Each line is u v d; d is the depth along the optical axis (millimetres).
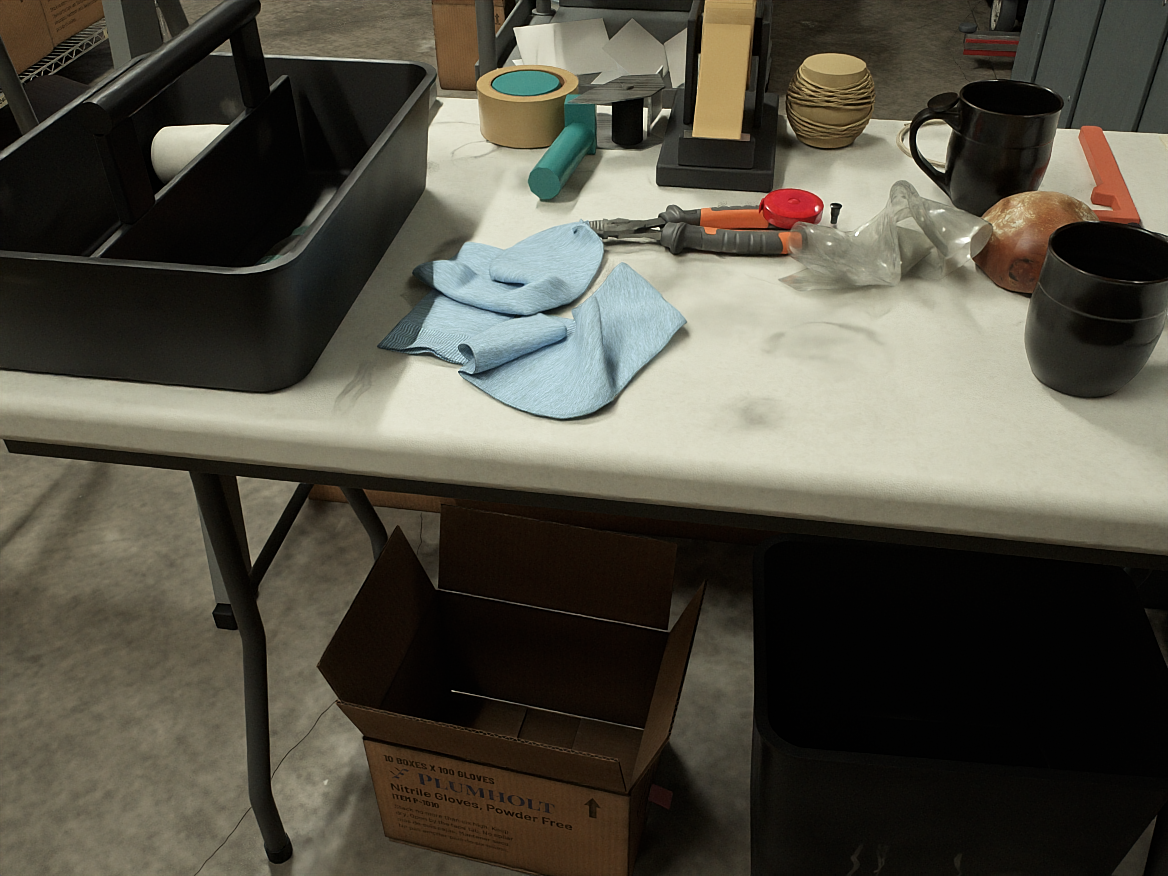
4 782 1374
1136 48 1340
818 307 852
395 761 1187
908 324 831
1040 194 859
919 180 1027
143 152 1003
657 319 817
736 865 1273
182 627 1574
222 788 1363
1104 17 1481
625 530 1715
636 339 810
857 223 961
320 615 1589
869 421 736
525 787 1154
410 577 1295
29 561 1685
